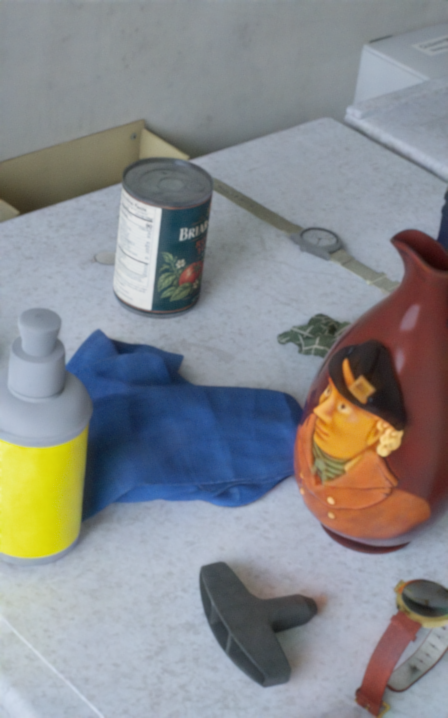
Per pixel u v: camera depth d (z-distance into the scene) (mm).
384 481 874
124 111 1458
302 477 913
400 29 1698
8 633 859
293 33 1573
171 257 1101
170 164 1126
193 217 1088
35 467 855
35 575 898
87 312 1130
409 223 1296
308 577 924
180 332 1123
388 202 1322
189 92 1509
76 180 1455
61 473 865
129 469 944
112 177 1488
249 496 968
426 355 858
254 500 970
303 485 921
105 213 1253
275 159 1366
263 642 848
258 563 929
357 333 880
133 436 971
